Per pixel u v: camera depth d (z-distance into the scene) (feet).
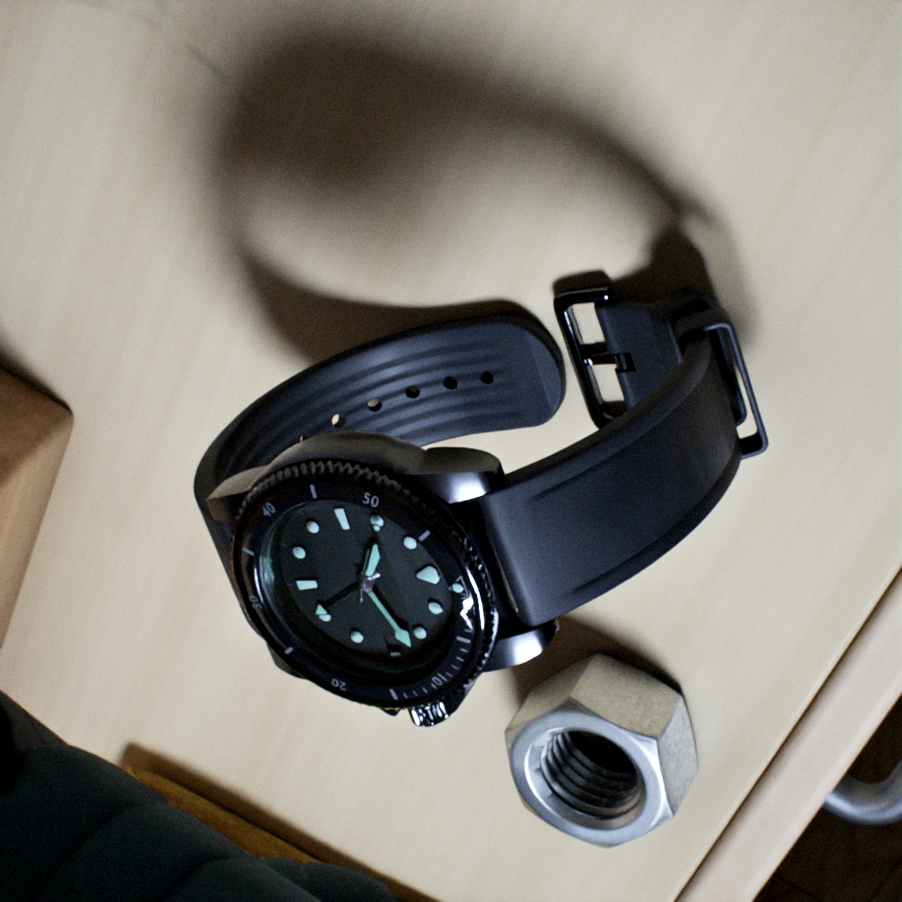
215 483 1.156
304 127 1.240
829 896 4.871
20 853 0.478
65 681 1.535
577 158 1.183
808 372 1.191
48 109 1.303
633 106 1.155
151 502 1.422
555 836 1.425
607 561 1.067
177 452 1.393
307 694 1.450
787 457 1.221
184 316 1.338
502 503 1.042
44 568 1.489
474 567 1.041
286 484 1.058
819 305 1.169
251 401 1.350
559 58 1.158
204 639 1.462
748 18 1.106
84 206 1.328
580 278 1.218
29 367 1.407
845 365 1.180
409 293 1.267
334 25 1.201
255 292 1.309
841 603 1.254
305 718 1.461
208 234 1.302
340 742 1.459
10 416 1.384
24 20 1.279
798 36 1.100
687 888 1.408
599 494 1.057
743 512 1.250
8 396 1.396
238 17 1.222
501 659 1.074
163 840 0.480
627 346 1.209
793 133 1.127
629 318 1.198
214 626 1.453
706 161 1.154
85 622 1.499
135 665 1.500
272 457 1.247
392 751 1.445
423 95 1.201
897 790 1.757
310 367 1.265
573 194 1.195
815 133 1.122
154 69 1.260
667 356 1.178
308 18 1.205
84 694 1.534
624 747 1.294
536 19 1.152
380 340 1.267
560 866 1.436
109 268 1.343
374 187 1.242
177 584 1.448
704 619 1.296
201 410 1.369
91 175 1.314
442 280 1.254
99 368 1.385
